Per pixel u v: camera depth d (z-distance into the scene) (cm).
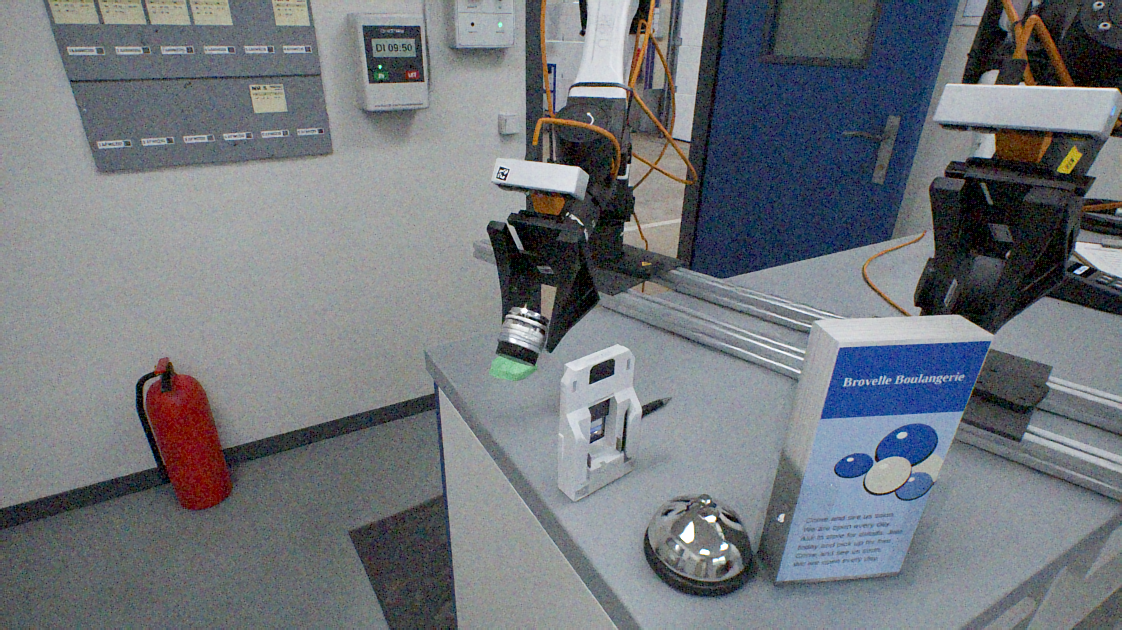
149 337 175.9
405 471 201.5
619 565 47.9
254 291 184.8
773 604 44.7
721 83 233.5
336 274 194.9
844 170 196.1
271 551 170.4
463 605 92.5
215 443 181.6
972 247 46.4
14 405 166.4
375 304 205.7
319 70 167.4
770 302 87.2
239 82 160.3
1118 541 71.9
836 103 193.6
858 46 201.9
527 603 64.7
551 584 57.1
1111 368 76.5
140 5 143.8
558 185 54.0
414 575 162.6
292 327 195.1
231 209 172.5
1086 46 36.7
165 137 156.7
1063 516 53.0
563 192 53.8
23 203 149.6
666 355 78.9
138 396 168.5
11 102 141.0
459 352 79.2
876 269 107.9
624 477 57.3
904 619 43.6
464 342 81.8
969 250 45.8
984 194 41.5
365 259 197.6
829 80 194.0
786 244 222.6
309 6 160.9
